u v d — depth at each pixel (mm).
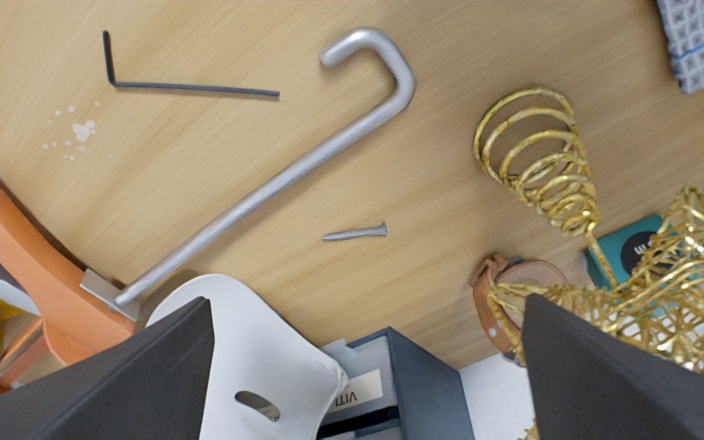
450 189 207
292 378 260
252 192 179
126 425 53
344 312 281
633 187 219
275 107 164
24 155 161
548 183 149
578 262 270
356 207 210
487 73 161
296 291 258
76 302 196
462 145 187
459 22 144
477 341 339
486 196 213
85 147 164
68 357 206
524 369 347
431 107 171
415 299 278
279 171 176
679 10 125
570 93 170
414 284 265
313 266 241
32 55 128
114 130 161
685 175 216
